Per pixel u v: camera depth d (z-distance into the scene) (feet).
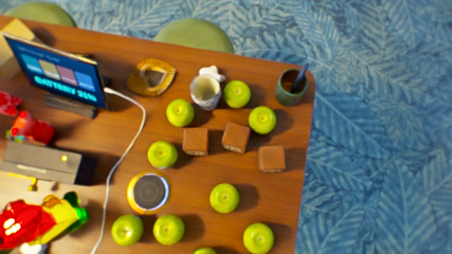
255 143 2.769
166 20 6.398
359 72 6.111
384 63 6.154
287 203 2.645
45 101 2.830
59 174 2.409
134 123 2.817
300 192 2.667
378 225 5.430
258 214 2.625
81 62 2.336
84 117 2.832
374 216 5.466
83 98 2.710
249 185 2.682
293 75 2.699
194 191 2.672
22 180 2.699
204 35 3.889
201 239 2.579
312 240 5.375
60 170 2.416
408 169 5.658
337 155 5.724
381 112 5.916
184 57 2.969
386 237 5.382
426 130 5.830
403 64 6.148
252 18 6.402
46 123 2.658
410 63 6.152
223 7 6.465
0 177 2.706
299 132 2.792
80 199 2.659
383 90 6.020
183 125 2.668
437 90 6.017
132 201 2.649
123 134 2.793
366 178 5.623
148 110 2.846
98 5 6.487
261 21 6.385
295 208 2.635
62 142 2.778
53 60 2.421
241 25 6.365
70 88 2.650
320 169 5.664
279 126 2.805
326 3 6.479
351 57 6.187
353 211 5.487
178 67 2.945
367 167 5.670
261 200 2.652
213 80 2.609
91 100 2.696
